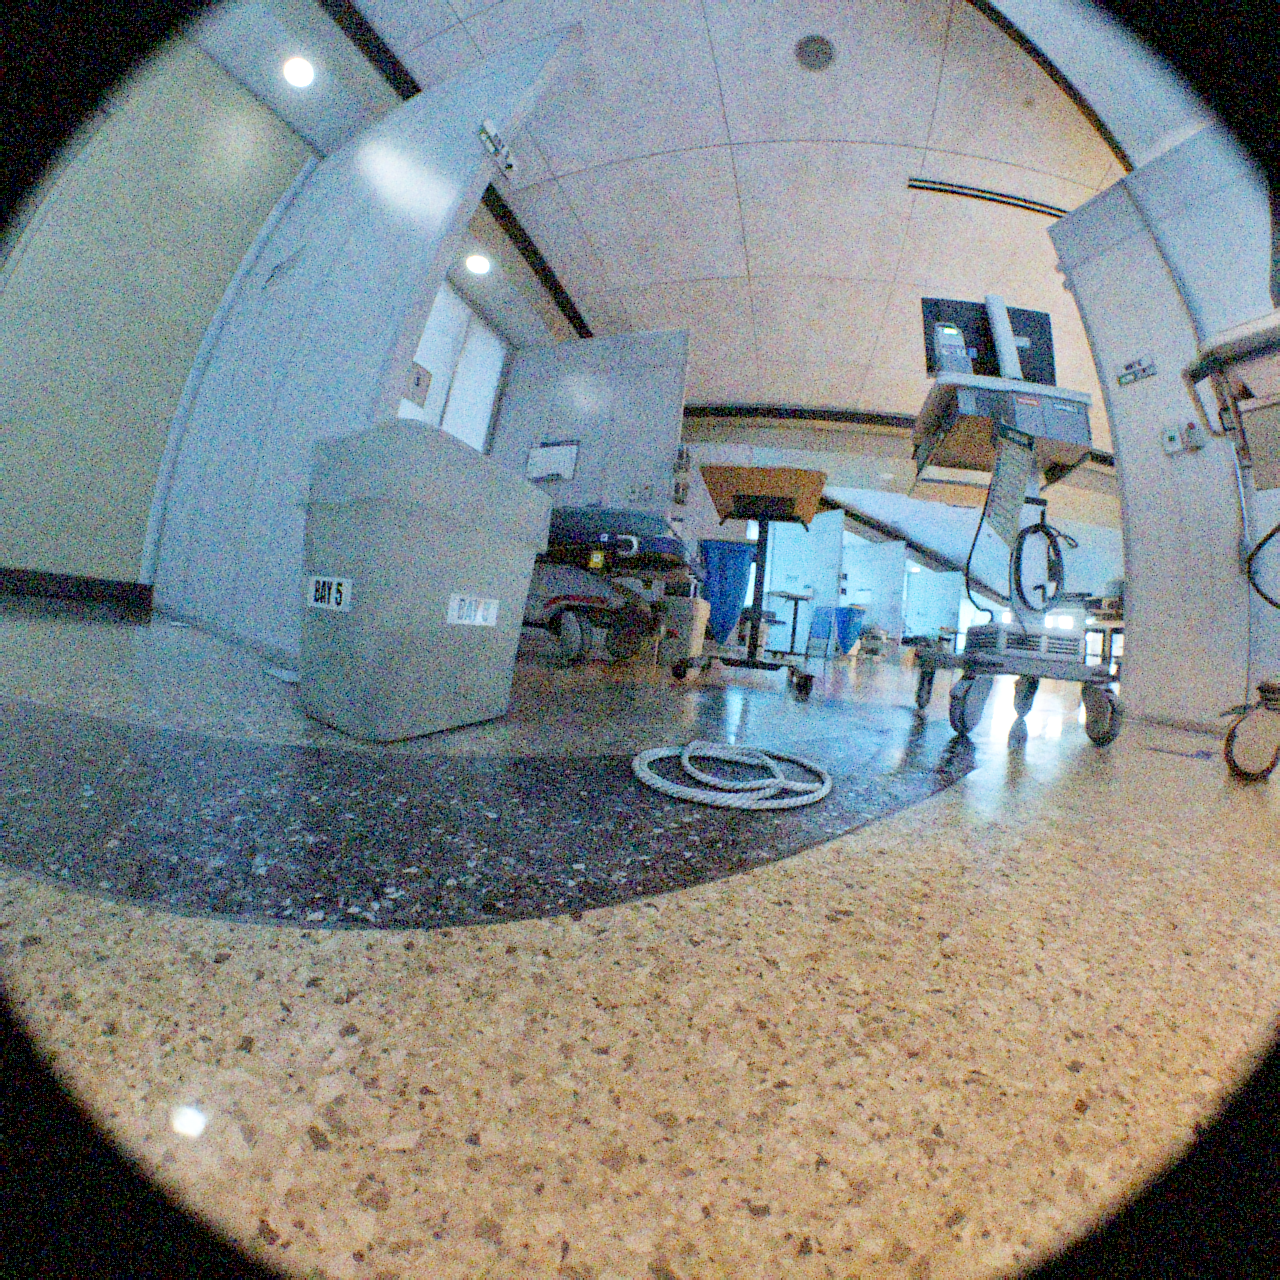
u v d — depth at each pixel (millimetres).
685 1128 86
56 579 704
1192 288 619
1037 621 876
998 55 620
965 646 1101
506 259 2539
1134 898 165
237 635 808
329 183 1074
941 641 9607
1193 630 858
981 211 1666
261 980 100
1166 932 118
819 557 7530
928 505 7528
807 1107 92
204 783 226
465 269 2490
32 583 600
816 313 3286
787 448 5298
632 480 3144
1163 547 993
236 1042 67
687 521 5395
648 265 2998
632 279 3191
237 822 201
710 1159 73
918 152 1435
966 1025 117
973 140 1194
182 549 1025
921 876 266
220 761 270
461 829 294
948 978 152
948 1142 62
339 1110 63
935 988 147
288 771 302
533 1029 127
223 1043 63
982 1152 53
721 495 1945
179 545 1043
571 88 1375
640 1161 72
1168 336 807
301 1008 97
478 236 2195
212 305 1102
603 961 179
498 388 3496
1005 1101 70
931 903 227
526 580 696
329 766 341
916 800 438
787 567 8241
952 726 857
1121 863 217
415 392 2588
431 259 700
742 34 975
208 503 957
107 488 880
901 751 688
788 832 358
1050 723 1037
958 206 1710
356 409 711
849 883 265
